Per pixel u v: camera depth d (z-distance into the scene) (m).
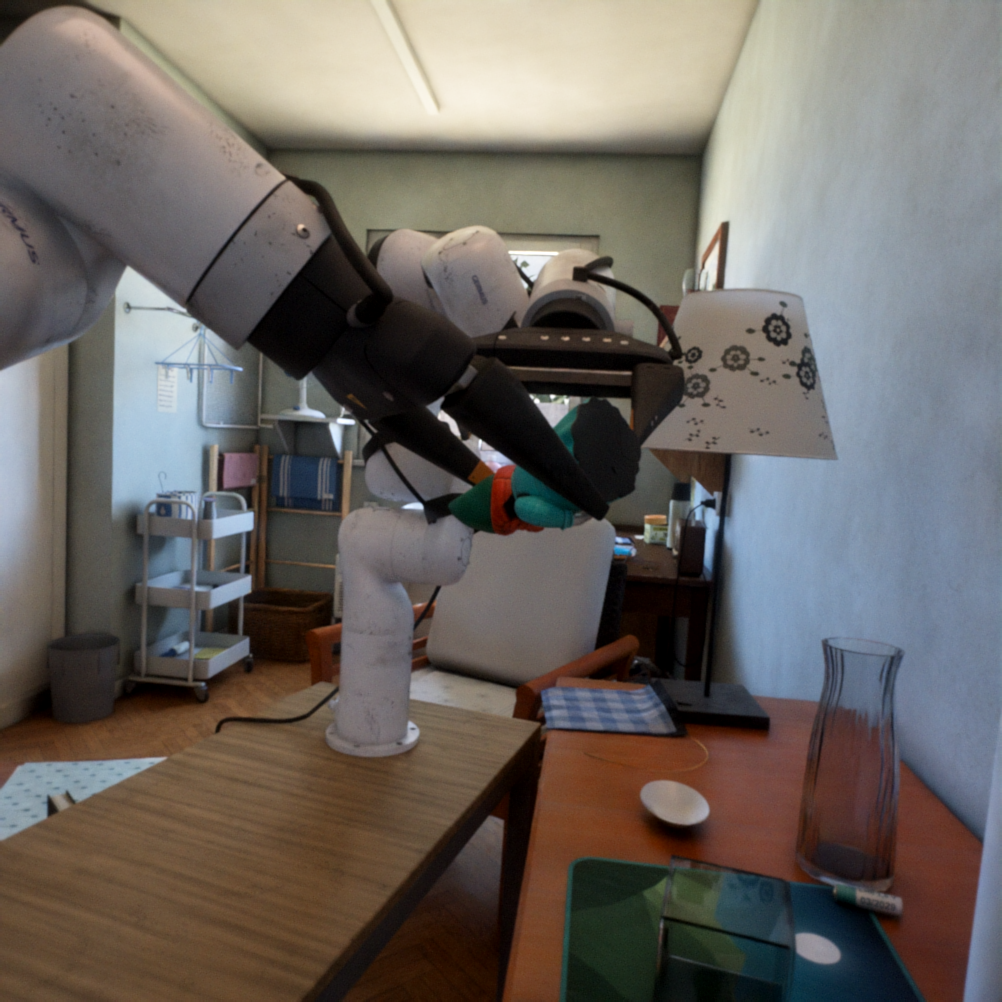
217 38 2.881
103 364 2.879
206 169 0.308
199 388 3.495
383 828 0.805
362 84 3.190
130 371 2.974
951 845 0.745
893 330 1.105
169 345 3.228
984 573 0.803
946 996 0.532
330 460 4.011
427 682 2.024
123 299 2.899
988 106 0.867
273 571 4.180
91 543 2.942
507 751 1.023
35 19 0.287
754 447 0.929
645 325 3.828
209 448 3.624
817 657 1.351
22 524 2.711
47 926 0.619
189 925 0.631
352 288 0.340
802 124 1.742
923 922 0.617
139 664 3.065
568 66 2.932
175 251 0.313
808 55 1.732
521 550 2.114
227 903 0.663
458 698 1.916
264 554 4.124
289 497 4.054
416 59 2.926
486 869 1.980
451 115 3.444
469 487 0.987
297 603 4.021
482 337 0.562
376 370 0.320
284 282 0.322
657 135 3.526
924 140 1.042
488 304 0.670
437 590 1.082
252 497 4.061
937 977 0.552
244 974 0.579
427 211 3.923
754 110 2.378
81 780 1.648
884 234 1.169
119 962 0.584
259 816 0.814
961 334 0.893
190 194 0.306
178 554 3.417
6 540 2.642
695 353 0.984
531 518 0.390
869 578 1.129
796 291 1.687
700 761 0.911
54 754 2.494
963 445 0.869
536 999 0.506
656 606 2.388
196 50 2.984
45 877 0.685
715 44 2.710
